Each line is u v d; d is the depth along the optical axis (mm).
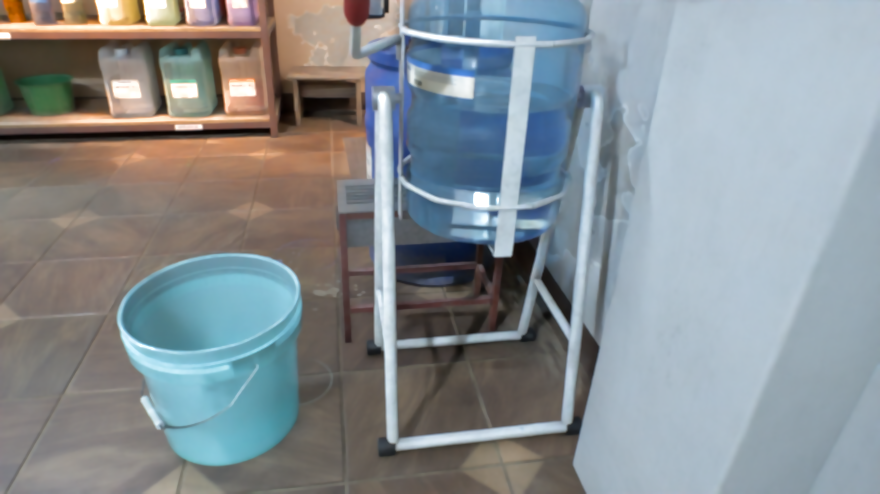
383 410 1136
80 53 2749
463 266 1463
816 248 473
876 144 427
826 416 584
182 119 2553
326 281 1555
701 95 612
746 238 555
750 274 552
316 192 2092
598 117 889
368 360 1269
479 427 1101
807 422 583
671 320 691
